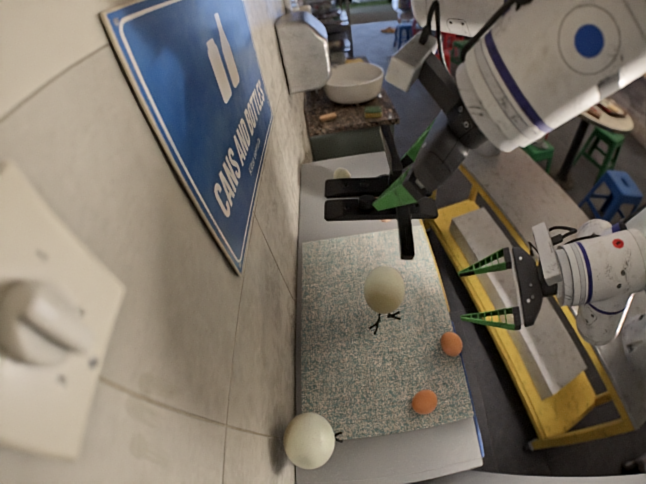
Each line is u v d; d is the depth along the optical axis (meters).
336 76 1.634
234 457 0.248
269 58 0.648
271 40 0.687
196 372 0.219
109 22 0.126
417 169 0.255
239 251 0.347
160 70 0.191
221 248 0.302
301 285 0.702
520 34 0.141
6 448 0.051
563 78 0.131
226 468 0.226
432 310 0.601
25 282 0.060
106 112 0.140
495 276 1.232
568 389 0.899
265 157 0.548
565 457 0.862
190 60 0.243
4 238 0.056
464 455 0.406
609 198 1.571
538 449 0.933
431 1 0.246
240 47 0.404
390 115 1.376
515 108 0.170
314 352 0.586
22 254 0.064
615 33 0.090
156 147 0.198
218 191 0.302
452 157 0.243
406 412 0.477
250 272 0.397
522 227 0.869
